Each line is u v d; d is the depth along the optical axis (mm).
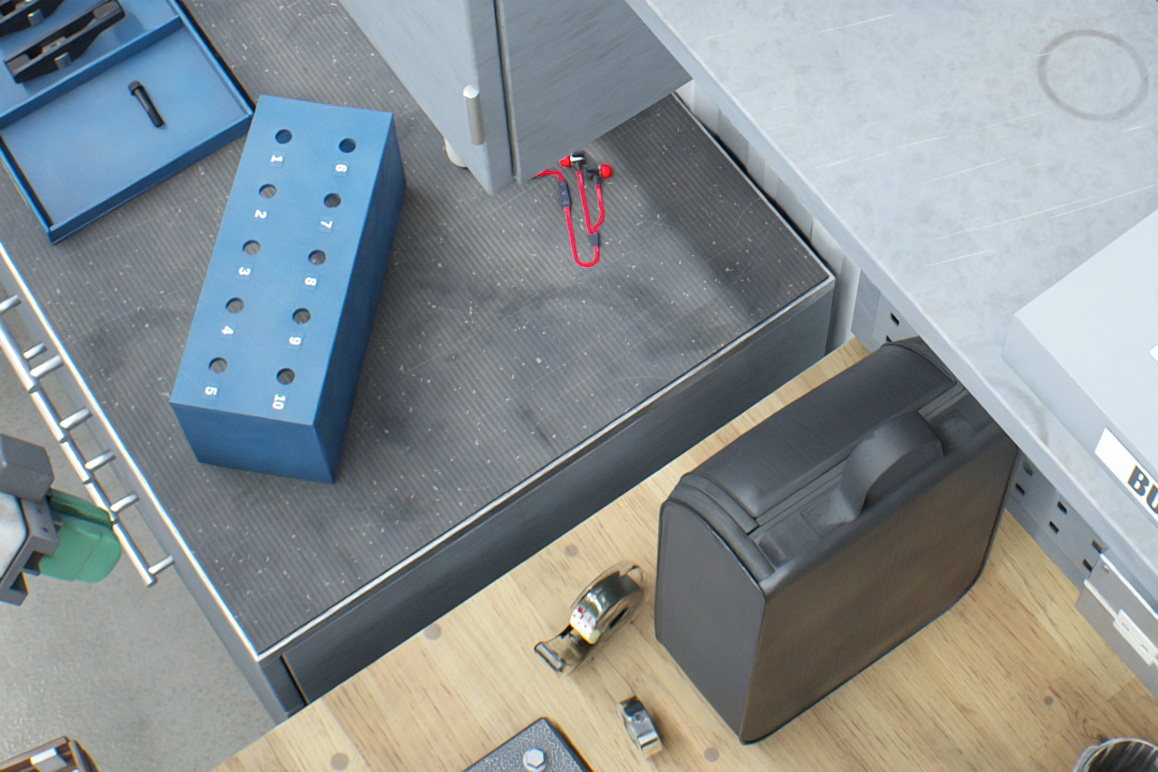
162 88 1733
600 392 1609
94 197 1665
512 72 1134
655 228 1698
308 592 1492
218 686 2312
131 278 1630
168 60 1750
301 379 1475
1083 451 899
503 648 1481
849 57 1011
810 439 1258
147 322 1608
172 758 2256
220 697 2304
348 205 1562
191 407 1457
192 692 2304
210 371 1472
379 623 1561
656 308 1656
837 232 967
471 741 1437
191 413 1466
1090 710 1487
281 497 1534
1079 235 963
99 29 1736
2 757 2232
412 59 1209
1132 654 1359
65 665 2306
